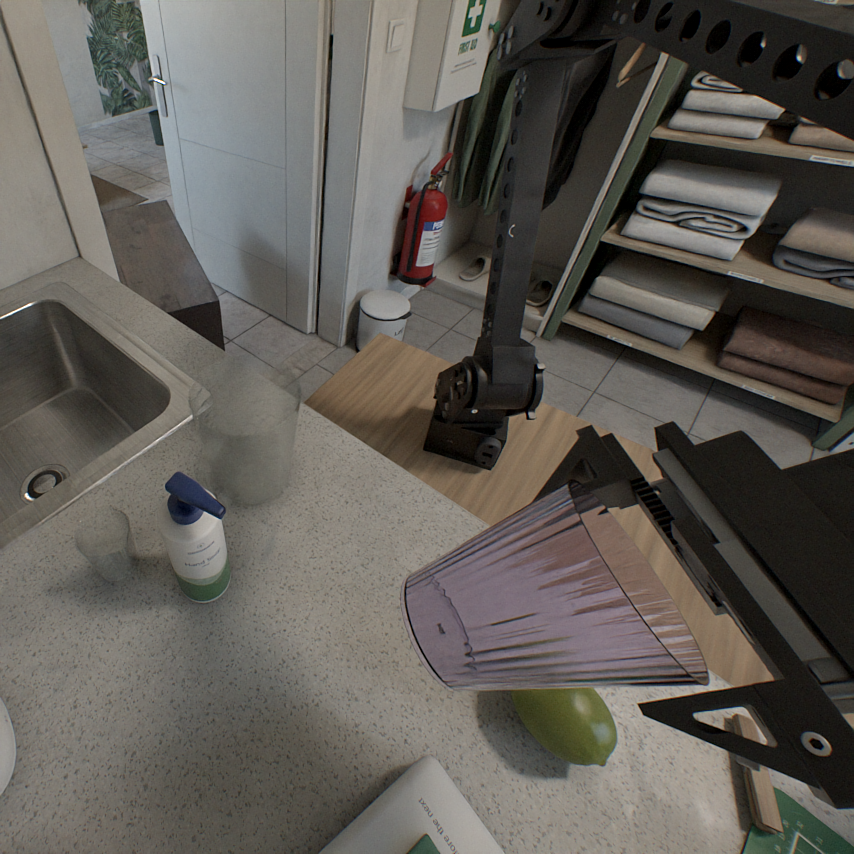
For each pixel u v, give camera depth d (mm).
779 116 1435
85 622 469
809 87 221
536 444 701
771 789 339
